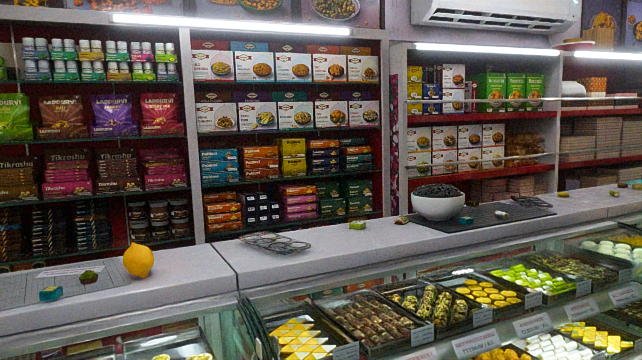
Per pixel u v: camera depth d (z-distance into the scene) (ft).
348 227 4.271
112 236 7.058
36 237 6.386
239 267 3.196
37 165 6.755
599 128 10.677
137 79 6.624
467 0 9.148
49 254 6.420
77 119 6.442
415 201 4.343
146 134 6.768
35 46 6.201
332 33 7.702
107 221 6.835
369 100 8.658
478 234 4.024
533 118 10.468
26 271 3.274
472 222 4.168
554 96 9.926
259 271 3.148
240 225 7.601
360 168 8.485
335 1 8.725
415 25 9.562
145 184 6.863
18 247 6.247
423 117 8.334
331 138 8.798
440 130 8.696
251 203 7.693
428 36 9.741
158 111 6.884
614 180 11.267
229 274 3.061
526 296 3.883
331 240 3.830
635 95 11.222
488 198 10.133
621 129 11.110
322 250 3.543
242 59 7.238
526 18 10.298
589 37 11.055
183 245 7.574
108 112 6.595
